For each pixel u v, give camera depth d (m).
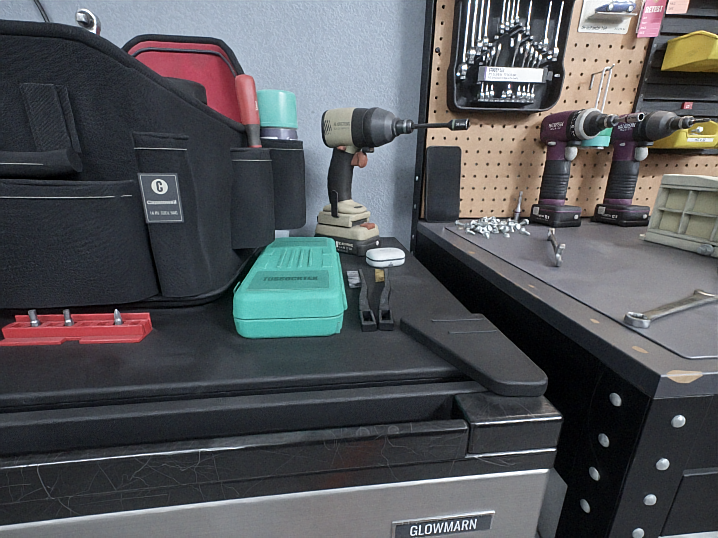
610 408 0.266
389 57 0.711
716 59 0.642
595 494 0.283
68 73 0.300
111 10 0.635
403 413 0.279
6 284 0.326
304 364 0.301
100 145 0.320
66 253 0.322
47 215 0.312
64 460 0.215
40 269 0.326
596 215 0.765
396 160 0.777
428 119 0.709
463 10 0.649
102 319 0.347
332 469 0.241
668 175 0.552
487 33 0.665
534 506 0.281
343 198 0.640
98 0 0.629
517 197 0.784
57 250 0.320
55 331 0.331
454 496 0.267
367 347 0.329
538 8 0.663
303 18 0.673
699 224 0.524
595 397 0.280
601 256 0.493
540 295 0.355
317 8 0.671
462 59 0.645
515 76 0.656
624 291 0.364
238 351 0.320
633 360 0.246
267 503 0.247
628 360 0.249
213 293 0.398
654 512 0.269
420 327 0.342
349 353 0.319
